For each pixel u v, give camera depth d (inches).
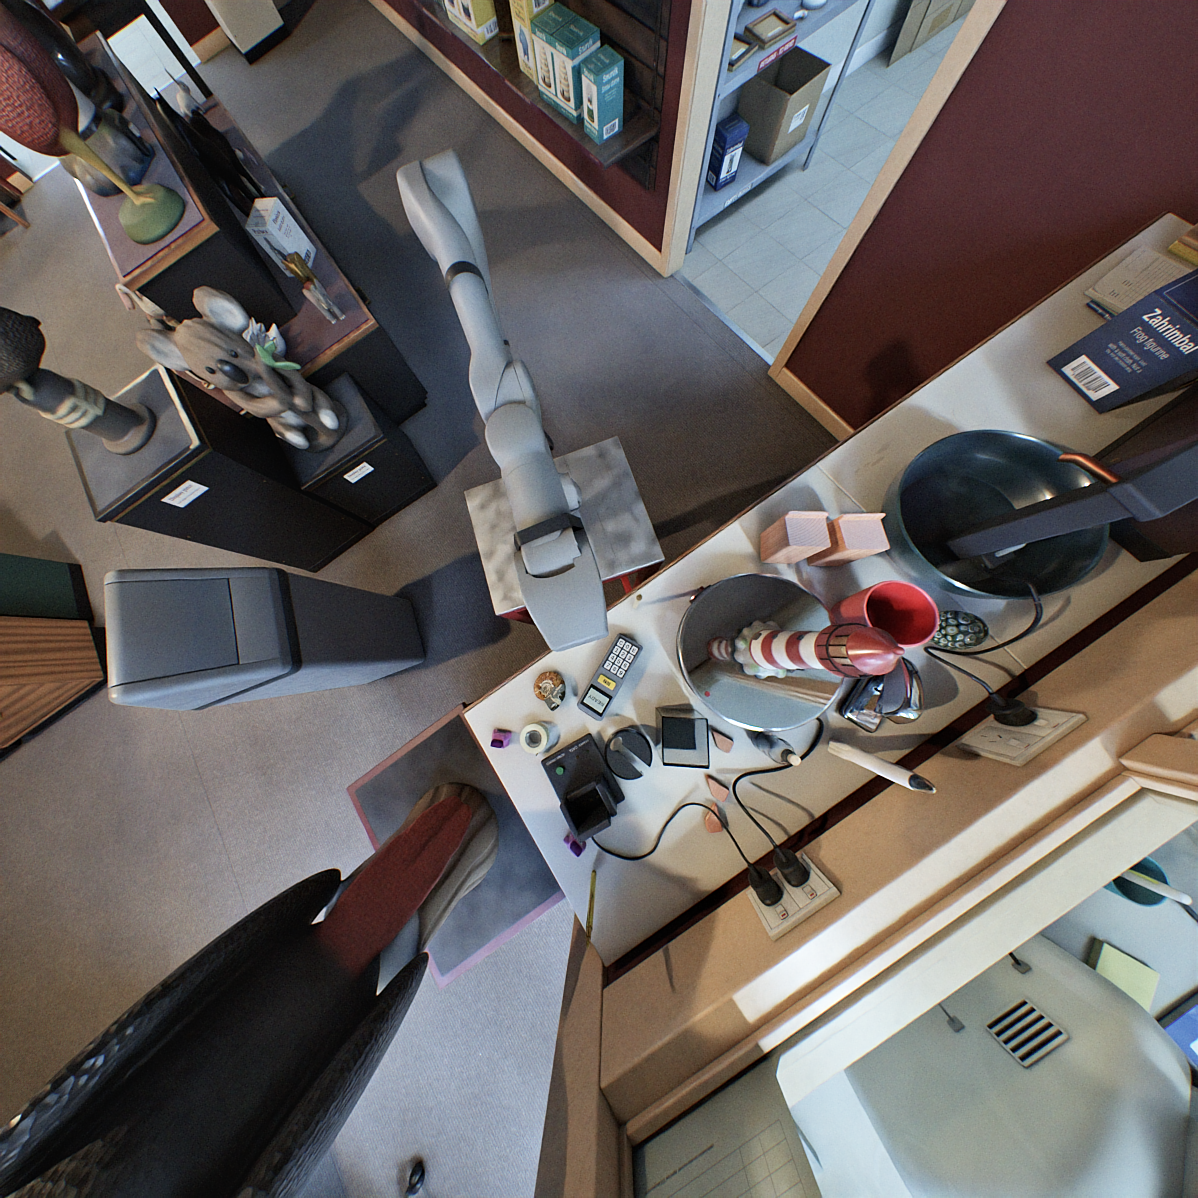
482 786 29.97
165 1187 8.83
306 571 64.00
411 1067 47.08
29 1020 55.37
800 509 22.97
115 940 55.91
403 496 60.96
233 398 39.75
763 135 59.07
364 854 53.15
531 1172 43.24
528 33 49.80
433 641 58.09
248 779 57.96
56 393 31.86
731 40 42.75
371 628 46.77
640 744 20.59
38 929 58.03
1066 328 22.83
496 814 29.39
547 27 46.40
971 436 19.37
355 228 79.34
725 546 23.19
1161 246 22.99
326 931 15.57
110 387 80.51
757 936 16.03
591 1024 17.28
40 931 57.92
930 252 34.65
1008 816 14.44
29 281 92.56
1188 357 18.03
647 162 54.18
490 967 48.02
